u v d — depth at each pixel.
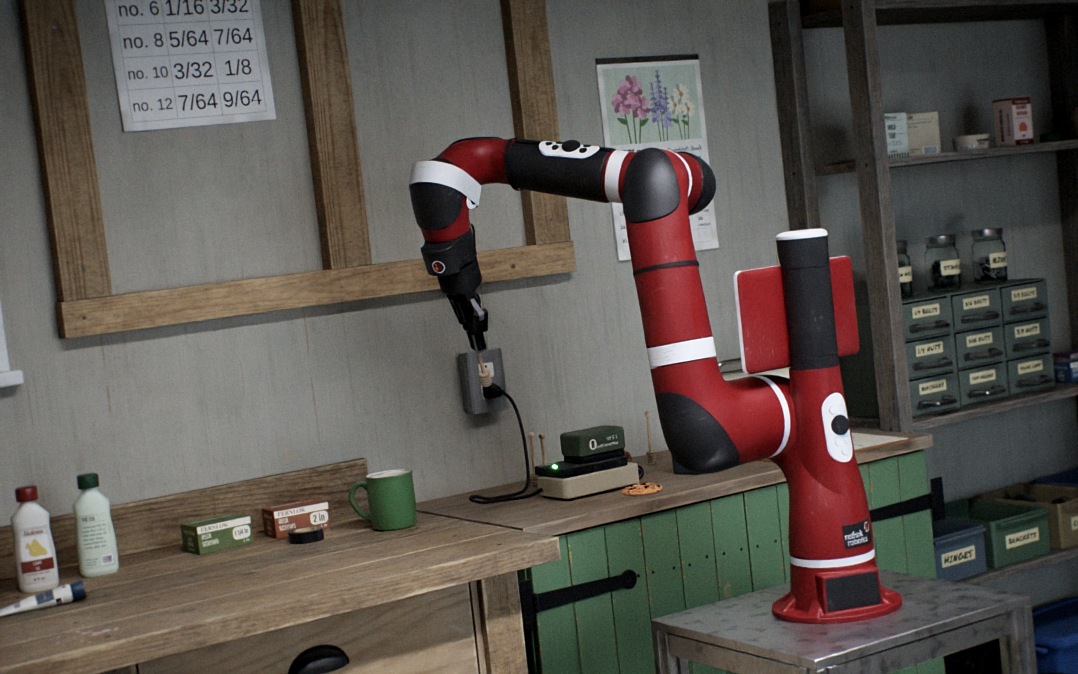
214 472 3.162
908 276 3.874
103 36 3.039
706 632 2.691
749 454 2.690
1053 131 4.448
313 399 3.273
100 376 3.041
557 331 3.586
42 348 2.983
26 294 2.966
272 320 3.225
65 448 3.007
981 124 4.297
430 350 3.416
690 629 2.724
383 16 3.351
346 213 3.267
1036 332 4.035
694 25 3.783
